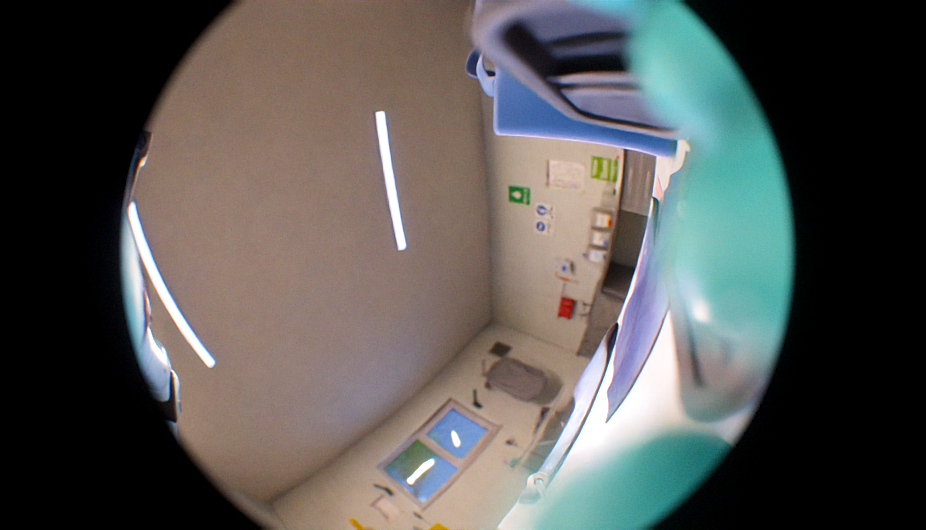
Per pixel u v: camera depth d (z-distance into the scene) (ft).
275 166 3.869
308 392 5.466
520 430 7.666
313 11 2.853
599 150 6.527
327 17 3.196
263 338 4.300
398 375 8.506
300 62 3.354
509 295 11.872
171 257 2.286
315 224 4.993
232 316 3.616
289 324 4.861
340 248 5.677
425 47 5.644
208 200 2.838
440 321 9.787
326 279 5.531
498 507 4.895
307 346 5.344
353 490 5.356
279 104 3.439
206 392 2.859
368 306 6.779
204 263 2.975
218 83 2.138
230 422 3.293
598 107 0.386
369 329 6.977
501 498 5.211
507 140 8.484
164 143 1.630
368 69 4.688
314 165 4.582
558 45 0.249
